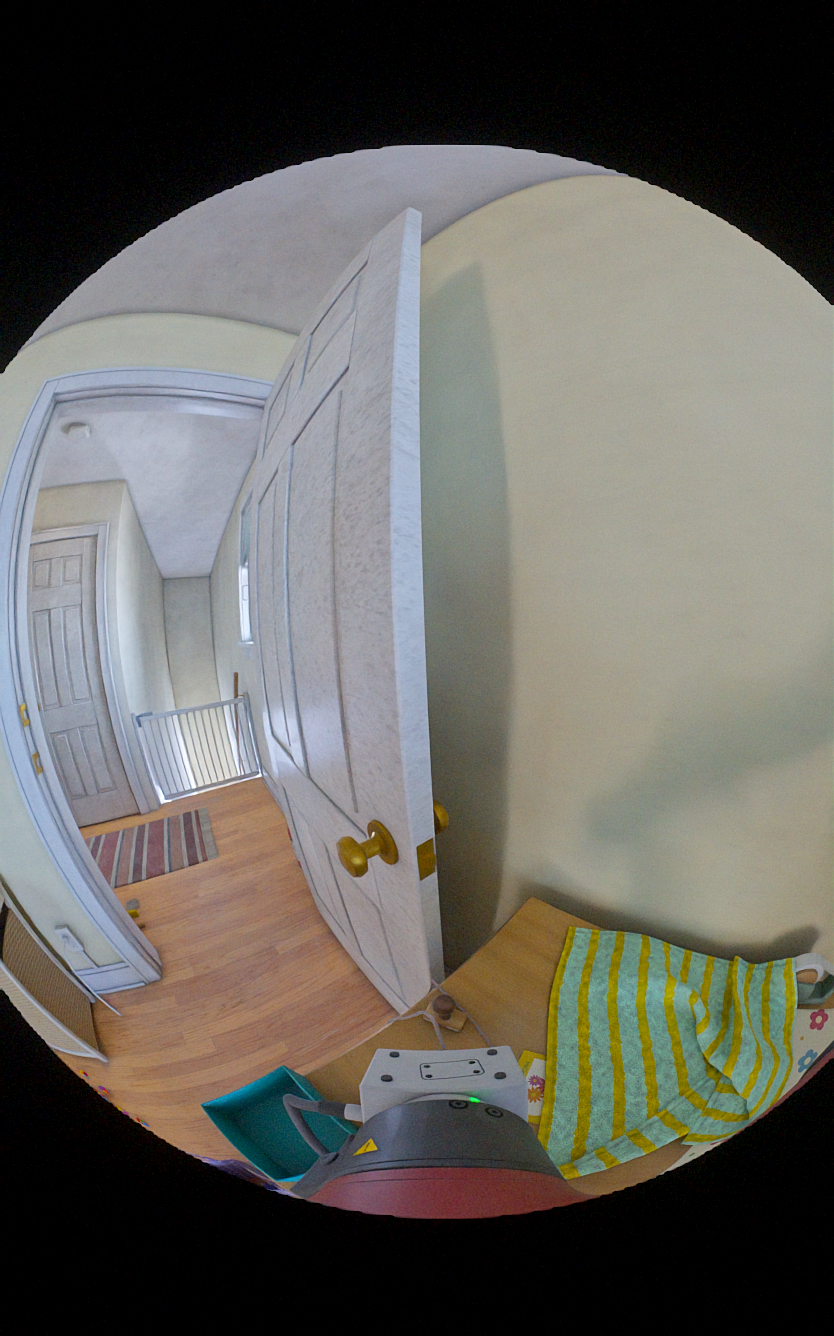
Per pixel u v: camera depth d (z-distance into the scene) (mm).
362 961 700
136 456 965
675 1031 136
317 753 476
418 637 268
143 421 739
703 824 261
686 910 268
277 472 526
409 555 250
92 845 985
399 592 248
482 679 472
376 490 243
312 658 420
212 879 1102
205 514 2119
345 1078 133
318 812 548
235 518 2033
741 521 194
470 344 347
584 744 368
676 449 218
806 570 156
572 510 325
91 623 1167
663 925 290
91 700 1212
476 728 497
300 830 783
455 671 510
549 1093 110
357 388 248
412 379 216
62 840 366
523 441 344
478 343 337
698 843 265
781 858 185
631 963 234
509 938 335
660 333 164
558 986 245
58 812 392
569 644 364
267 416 614
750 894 207
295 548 432
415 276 174
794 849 174
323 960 808
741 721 228
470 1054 96
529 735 427
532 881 456
